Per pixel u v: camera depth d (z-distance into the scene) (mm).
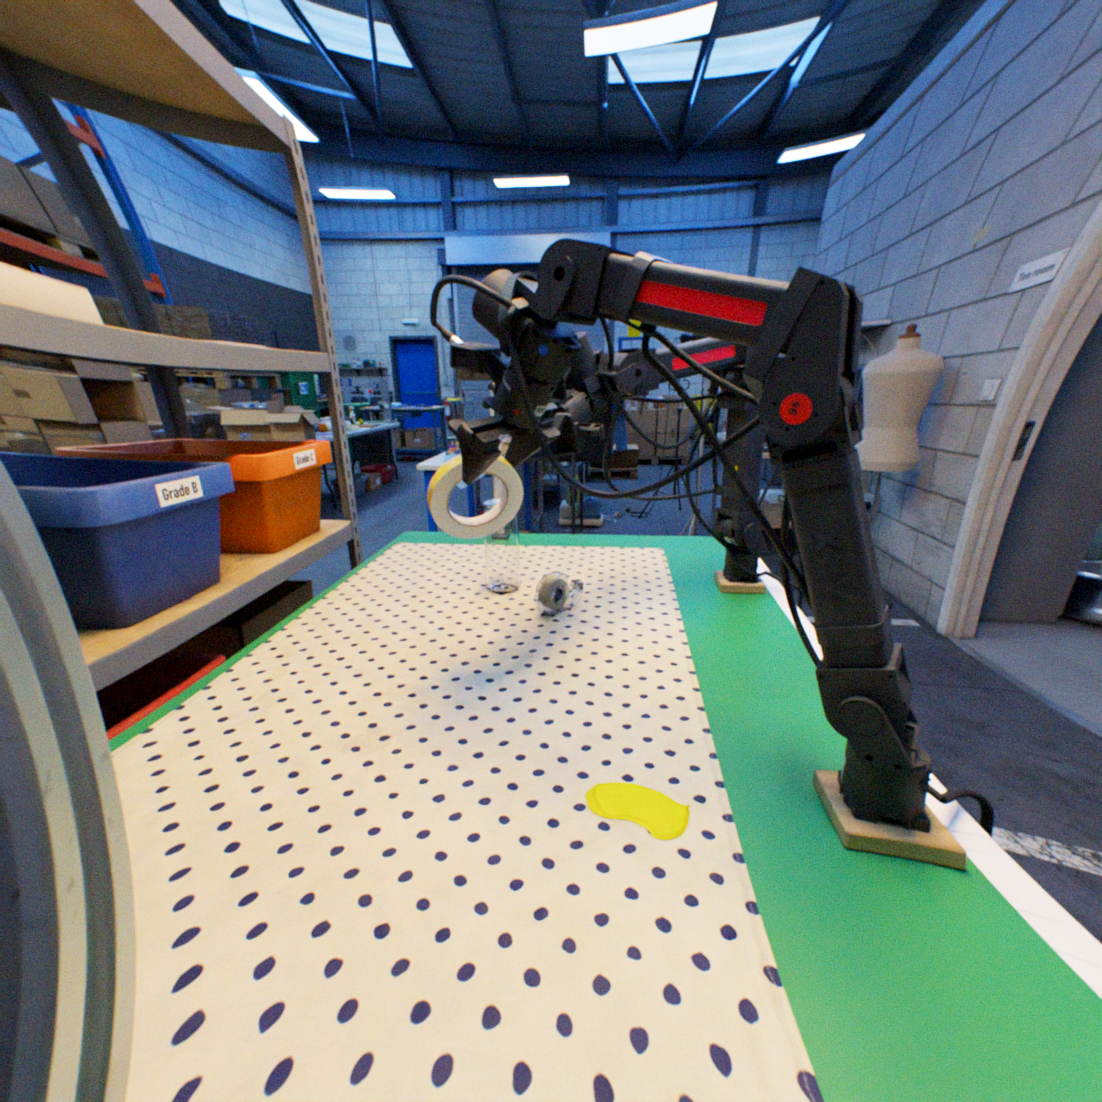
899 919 459
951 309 3125
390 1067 372
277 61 10234
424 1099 360
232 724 703
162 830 551
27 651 195
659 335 572
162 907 481
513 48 8653
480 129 10966
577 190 11319
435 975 411
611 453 4295
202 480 985
